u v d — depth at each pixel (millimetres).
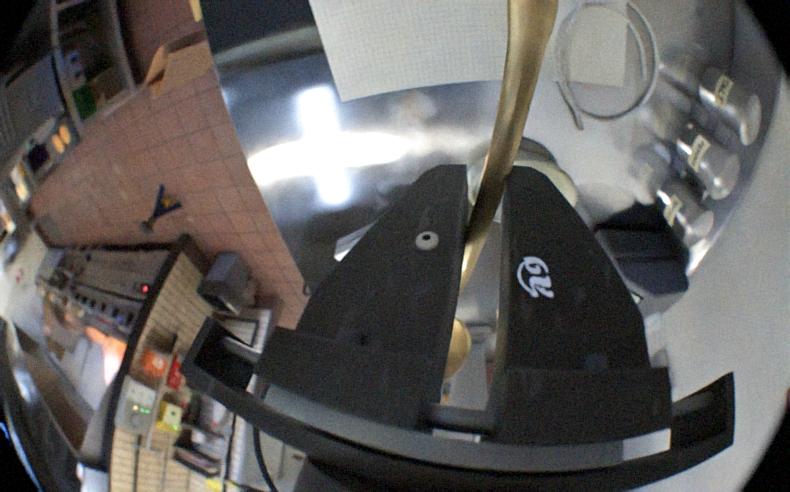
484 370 560
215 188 1408
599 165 252
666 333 301
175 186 1377
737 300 136
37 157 424
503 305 63
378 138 256
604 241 305
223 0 136
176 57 554
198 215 1578
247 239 1750
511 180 80
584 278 51
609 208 298
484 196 87
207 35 159
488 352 720
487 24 163
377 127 246
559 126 226
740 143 104
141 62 729
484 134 245
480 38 173
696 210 188
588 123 216
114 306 1330
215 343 64
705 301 212
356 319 58
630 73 160
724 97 86
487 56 185
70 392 1054
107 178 1261
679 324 270
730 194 147
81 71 366
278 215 339
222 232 1703
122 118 941
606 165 250
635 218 306
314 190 307
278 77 204
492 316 536
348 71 203
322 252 394
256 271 2049
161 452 937
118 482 452
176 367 1380
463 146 257
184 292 1643
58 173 1098
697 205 188
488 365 831
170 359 1294
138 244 1882
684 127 176
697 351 208
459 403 513
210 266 1994
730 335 137
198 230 1696
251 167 281
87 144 993
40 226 1748
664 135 197
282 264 1951
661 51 123
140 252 1710
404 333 53
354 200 317
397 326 55
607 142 227
